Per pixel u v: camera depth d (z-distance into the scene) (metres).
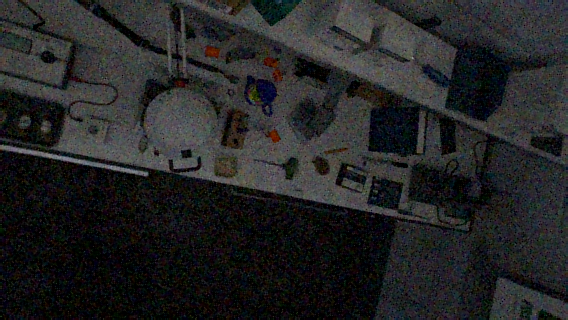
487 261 1.904
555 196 1.688
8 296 1.760
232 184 1.303
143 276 2.051
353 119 1.538
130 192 1.984
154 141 0.801
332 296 2.709
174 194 2.099
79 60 1.047
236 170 1.306
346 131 1.525
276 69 1.349
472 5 0.904
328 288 2.686
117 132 1.110
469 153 1.923
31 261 1.791
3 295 1.750
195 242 2.180
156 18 1.137
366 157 1.588
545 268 1.660
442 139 1.761
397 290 2.389
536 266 1.694
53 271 1.839
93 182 1.893
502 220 1.879
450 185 1.765
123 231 1.982
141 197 2.013
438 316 2.082
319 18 0.812
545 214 1.708
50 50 0.953
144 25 1.122
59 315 1.867
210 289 2.248
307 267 2.581
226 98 1.267
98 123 1.043
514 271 1.773
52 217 1.818
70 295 1.884
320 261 2.631
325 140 1.478
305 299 2.595
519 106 1.087
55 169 1.807
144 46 1.078
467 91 1.017
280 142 1.381
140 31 1.118
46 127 0.997
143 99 1.078
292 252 2.512
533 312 1.545
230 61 1.246
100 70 1.074
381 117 1.514
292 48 0.816
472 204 1.894
